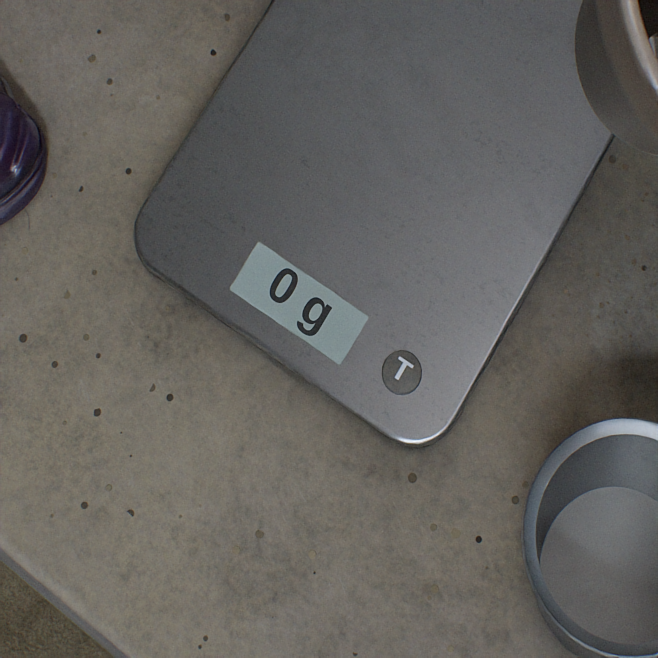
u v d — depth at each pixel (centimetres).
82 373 87.7
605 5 59.8
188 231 87.7
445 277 86.6
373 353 85.6
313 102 89.5
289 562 84.6
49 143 91.3
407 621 83.6
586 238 88.9
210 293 86.7
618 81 60.5
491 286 86.4
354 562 84.5
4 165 89.1
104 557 85.0
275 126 89.2
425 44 90.3
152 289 88.8
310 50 90.4
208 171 88.6
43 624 171.1
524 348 87.3
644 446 81.1
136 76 92.3
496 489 85.3
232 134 89.2
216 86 92.0
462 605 83.8
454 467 85.7
